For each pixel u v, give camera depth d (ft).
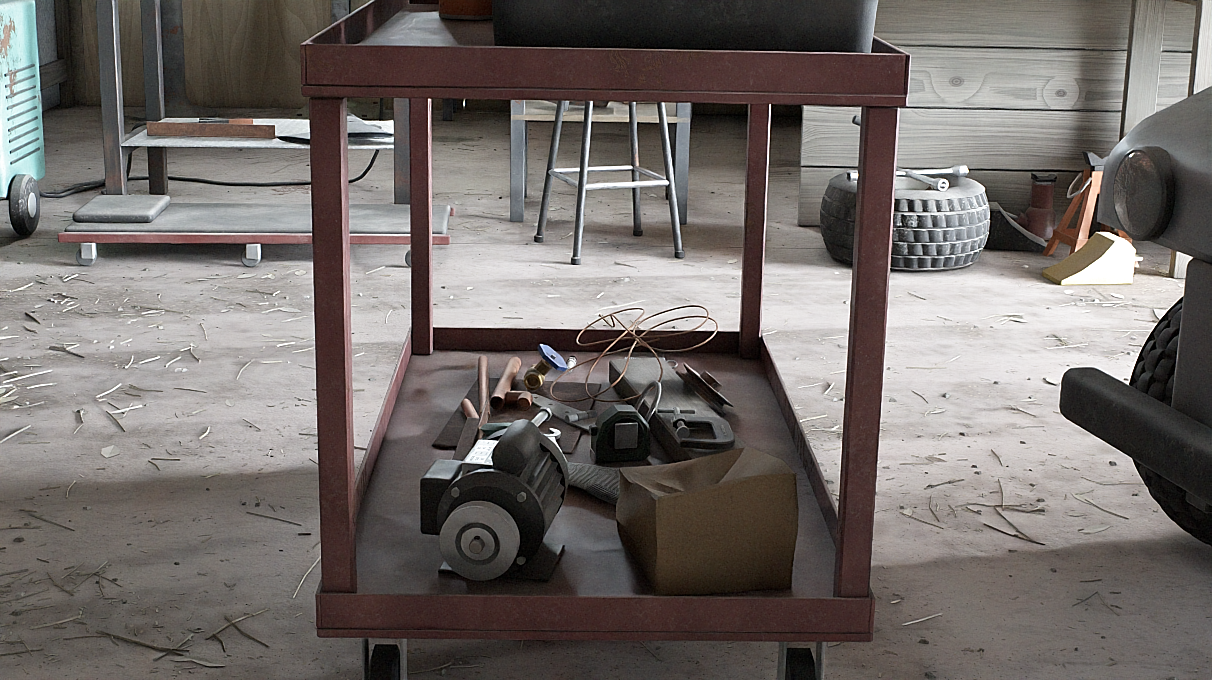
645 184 14.761
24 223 15.161
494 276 14.150
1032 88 16.125
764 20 5.529
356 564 6.033
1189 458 6.713
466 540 6.125
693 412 7.967
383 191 17.845
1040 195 15.984
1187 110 7.495
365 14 7.048
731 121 23.549
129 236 14.173
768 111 9.072
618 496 7.156
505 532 6.093
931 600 7.909
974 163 16.301
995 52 16.028
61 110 23.443
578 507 7.163
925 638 7.508
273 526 8.648
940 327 12.804
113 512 8.787
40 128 16.035
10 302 13.000
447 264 14.553
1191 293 6.999
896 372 11.600
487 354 9.426
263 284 13.722
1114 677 7.161
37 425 10.136
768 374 9.065
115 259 14.504
